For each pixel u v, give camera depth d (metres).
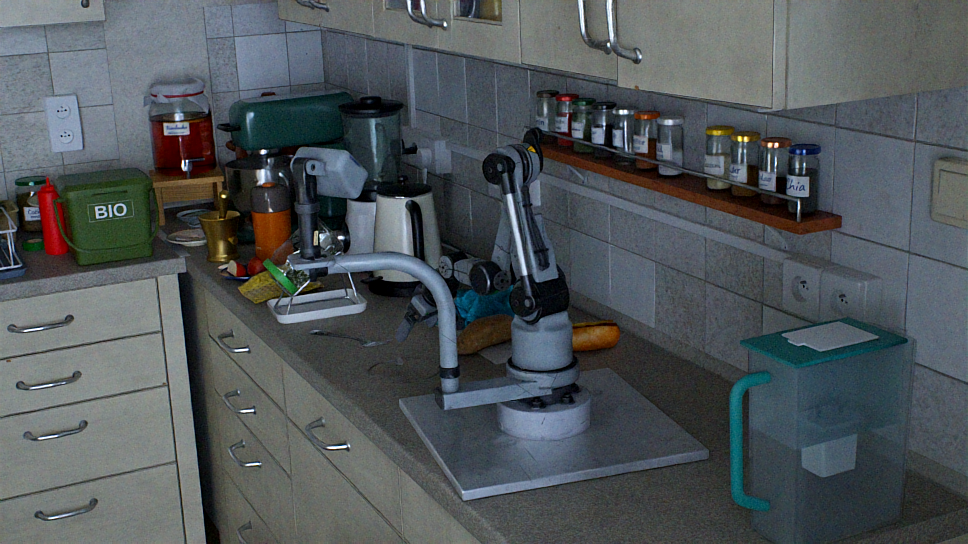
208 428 3.258
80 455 3.109
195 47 3.586
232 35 3.616
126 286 3.064
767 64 1.426
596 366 2.246
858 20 1.454
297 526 2.622
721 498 1.733
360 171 1.792
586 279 2.546
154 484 3.210
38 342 3.002
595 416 1.984
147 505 3.215
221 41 3.606
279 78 3.705
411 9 2.197
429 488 1.853
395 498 2.052
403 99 3.250
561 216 2.598
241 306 2.686
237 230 3.199
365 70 3.458
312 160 1.747
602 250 2.472
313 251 1.778
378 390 2.175
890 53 1.487
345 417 2.160
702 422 1.986
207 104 3.432
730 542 1.614
